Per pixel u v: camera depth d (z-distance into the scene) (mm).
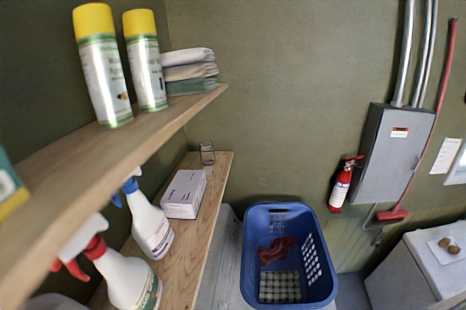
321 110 727
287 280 740
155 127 229
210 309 552
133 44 261
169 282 324
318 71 648
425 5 400
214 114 802
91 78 211
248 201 1047
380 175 740
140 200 323
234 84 723
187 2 568
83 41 182
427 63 498
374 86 632
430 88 568
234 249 925
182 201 465
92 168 138
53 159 166
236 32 615
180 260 375
